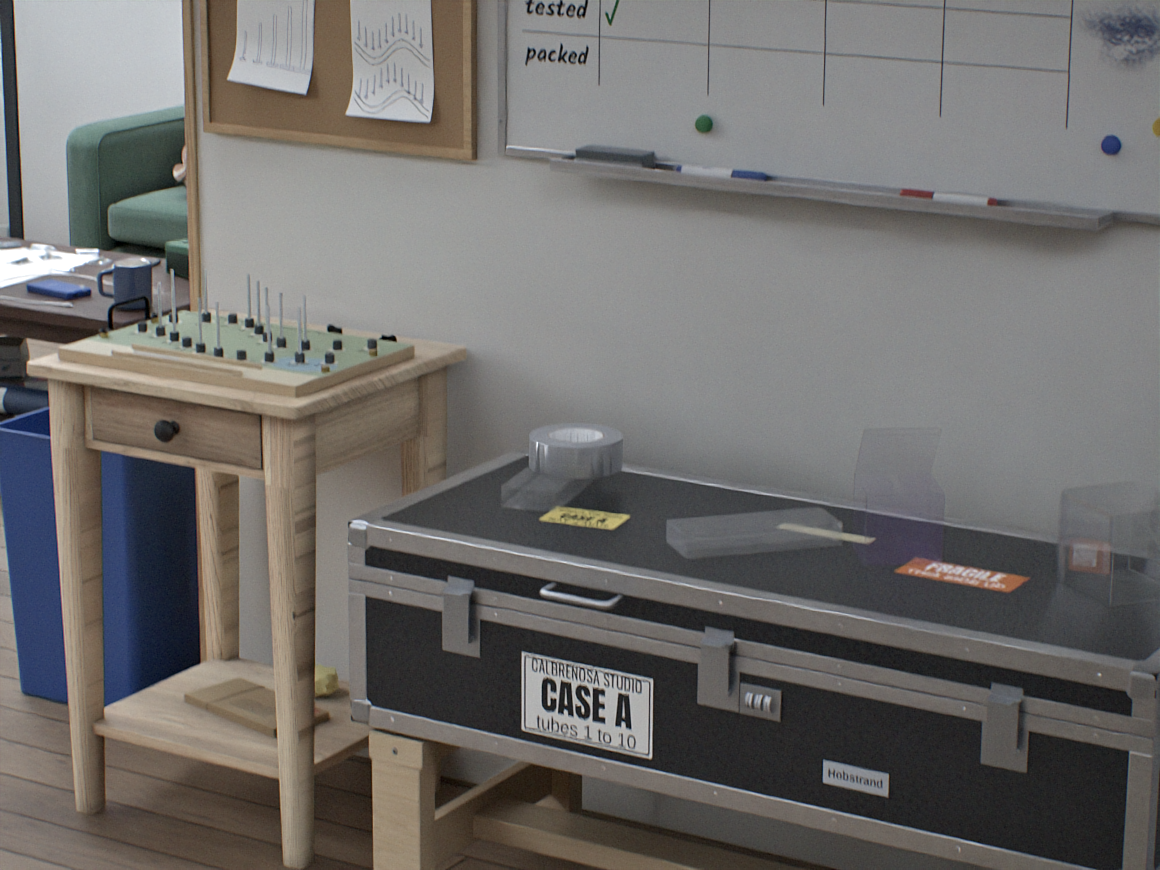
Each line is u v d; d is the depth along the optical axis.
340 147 4.456
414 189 4.402
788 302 4.110
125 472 4.712
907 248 3.994
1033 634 3.473
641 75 4.138
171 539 4.837
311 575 4.161
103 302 6.055
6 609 5.412
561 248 4.288
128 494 4.724
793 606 3.571
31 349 7.445
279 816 4.453
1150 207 3.785
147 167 7.313
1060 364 3.914
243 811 4.471
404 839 3.987
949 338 3.991
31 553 4.868
